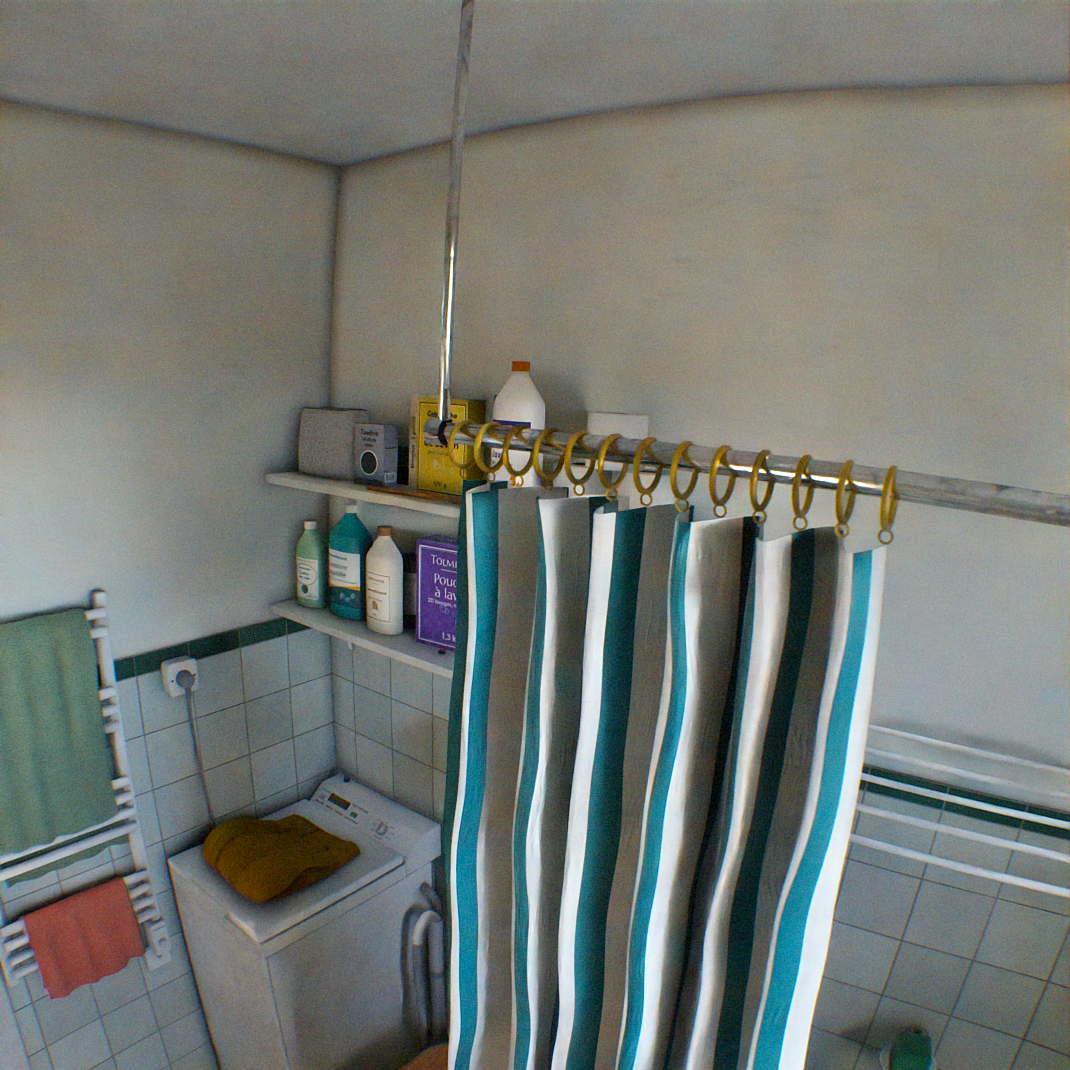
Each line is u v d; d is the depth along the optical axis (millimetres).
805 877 534
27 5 827
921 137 1078
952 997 1212
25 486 1337
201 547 1725
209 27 957
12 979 1305
